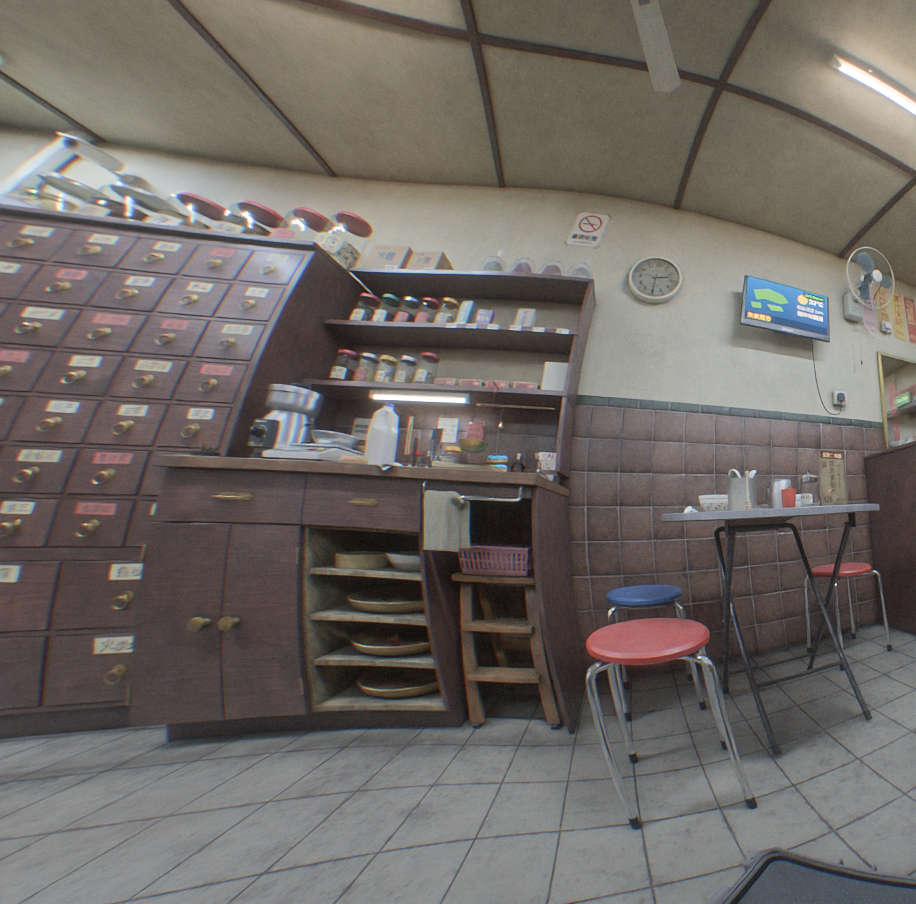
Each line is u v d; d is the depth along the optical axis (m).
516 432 1.028
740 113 1.139
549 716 0.607
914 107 1.173
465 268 0.821
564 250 1.208
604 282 1.356
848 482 2.074
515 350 1.036
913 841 0.425
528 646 0.785
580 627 1.056
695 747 0.729
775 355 1.930
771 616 1.620
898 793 0.588
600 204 1.335
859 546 2.031
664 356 1.531
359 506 0.287
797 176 1.618
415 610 0.399
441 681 0.365
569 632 0.902
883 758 0.737
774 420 1.857
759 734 0.847
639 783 0.505
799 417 1.956
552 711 0.624
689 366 1.607
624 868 0.236
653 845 0.321
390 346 0.549
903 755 0.745
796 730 0.885
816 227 2.059
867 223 2.073
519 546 0.862
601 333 1.335
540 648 0.704
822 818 0.502
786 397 1.927
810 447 1.963
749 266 1.914
